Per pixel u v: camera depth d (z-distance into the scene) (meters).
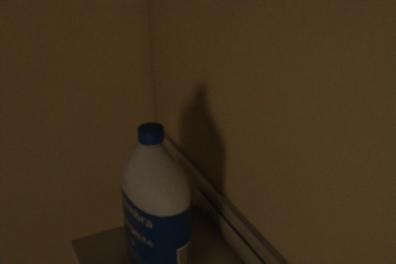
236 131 0.705
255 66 0.618
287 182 0.604
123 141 1.049
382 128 0.435
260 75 0.611
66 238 1.085
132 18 0.944
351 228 0.505
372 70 0.432
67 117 0.967
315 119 0.524
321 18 0.481
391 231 0.451
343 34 0.457
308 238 0.585
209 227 0.826
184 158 0.907
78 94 0.958
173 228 0.598
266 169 0.646
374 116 0.441
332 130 0.501
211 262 0.745
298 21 0.516
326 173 0.526
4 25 0.844
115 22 0.932
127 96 1.009
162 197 0.579
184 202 0.594
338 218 0.522
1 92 0.888
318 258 0.574
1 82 0.881
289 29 0.534
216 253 0.764
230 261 0.747
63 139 0.983
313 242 0.577
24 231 1.029
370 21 0.422
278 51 0.563
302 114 0.544
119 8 0.924
